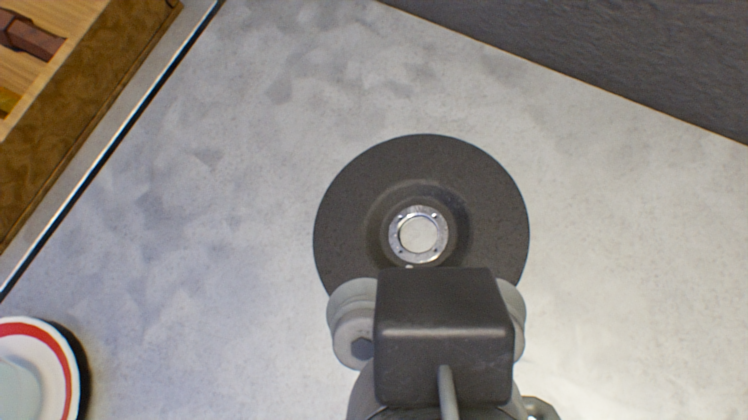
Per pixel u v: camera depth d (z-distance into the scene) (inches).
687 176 12.46
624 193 12.60
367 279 8.86
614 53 12.56
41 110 18.71
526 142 13.41
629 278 12.00
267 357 12.89
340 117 14.55
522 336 8.02
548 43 13.51
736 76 11.22
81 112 20.06
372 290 8.81
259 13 16.12
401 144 13.54
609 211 12.53
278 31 15.79
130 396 13.19
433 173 13.15
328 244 13.06
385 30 15.15
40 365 13.62
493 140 13.58
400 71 14.66
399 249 12.90
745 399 10.90
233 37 16.02
